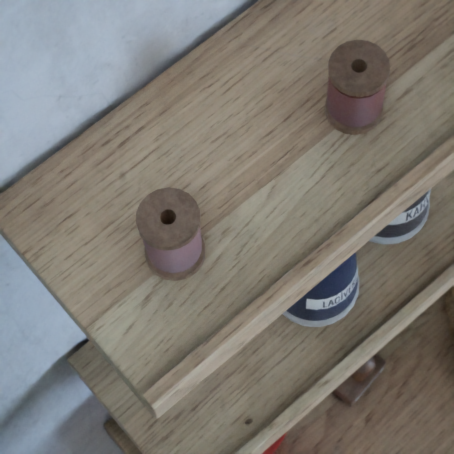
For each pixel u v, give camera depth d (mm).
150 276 570
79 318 562
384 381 1016
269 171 591
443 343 1028
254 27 628
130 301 565
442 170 592
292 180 588
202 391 812
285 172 591
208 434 799
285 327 830
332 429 1000
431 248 850
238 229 578
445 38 620
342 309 820
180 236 531
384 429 998
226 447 795
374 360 963
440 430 996
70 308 564
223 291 565
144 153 598
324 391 805
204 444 797
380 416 1003
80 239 579
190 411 807
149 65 615
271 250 573
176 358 552
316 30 625
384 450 990
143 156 598
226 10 630
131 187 590
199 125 604
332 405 1009
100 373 821
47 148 603
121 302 565
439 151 583
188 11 602
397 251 851
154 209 537
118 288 568
